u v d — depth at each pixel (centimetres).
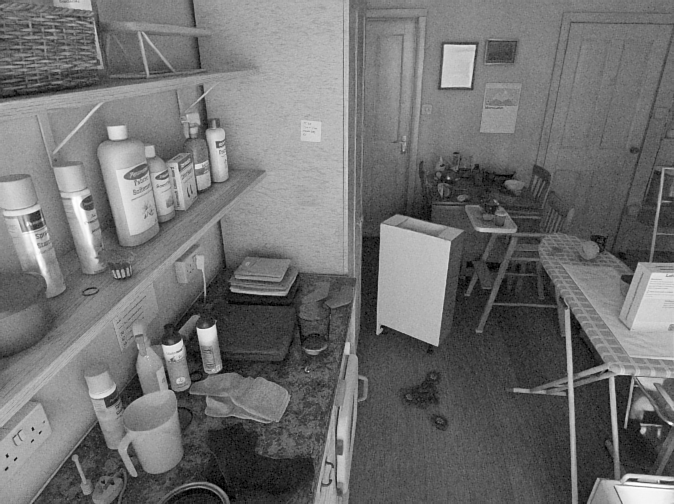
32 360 62.1
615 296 164.9
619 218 396.2
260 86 153.2
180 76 101.1
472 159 391.5
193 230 107.8
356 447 209.4
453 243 238.9
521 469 197.1
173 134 140.4
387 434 216.5
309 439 103.9
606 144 370.7
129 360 122.6
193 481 93.4
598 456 202.6
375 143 403.4
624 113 358.1
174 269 146.1
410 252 253.1
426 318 263.0
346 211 169.6
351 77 164.0
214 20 145.7
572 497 168.4
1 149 78.2
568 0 328.8
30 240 72.7
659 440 189.0
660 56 336.1
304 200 169.7
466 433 216.6
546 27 338.8
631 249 416.8
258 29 145.1
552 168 385.4
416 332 271.8
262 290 156.1
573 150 376.3
